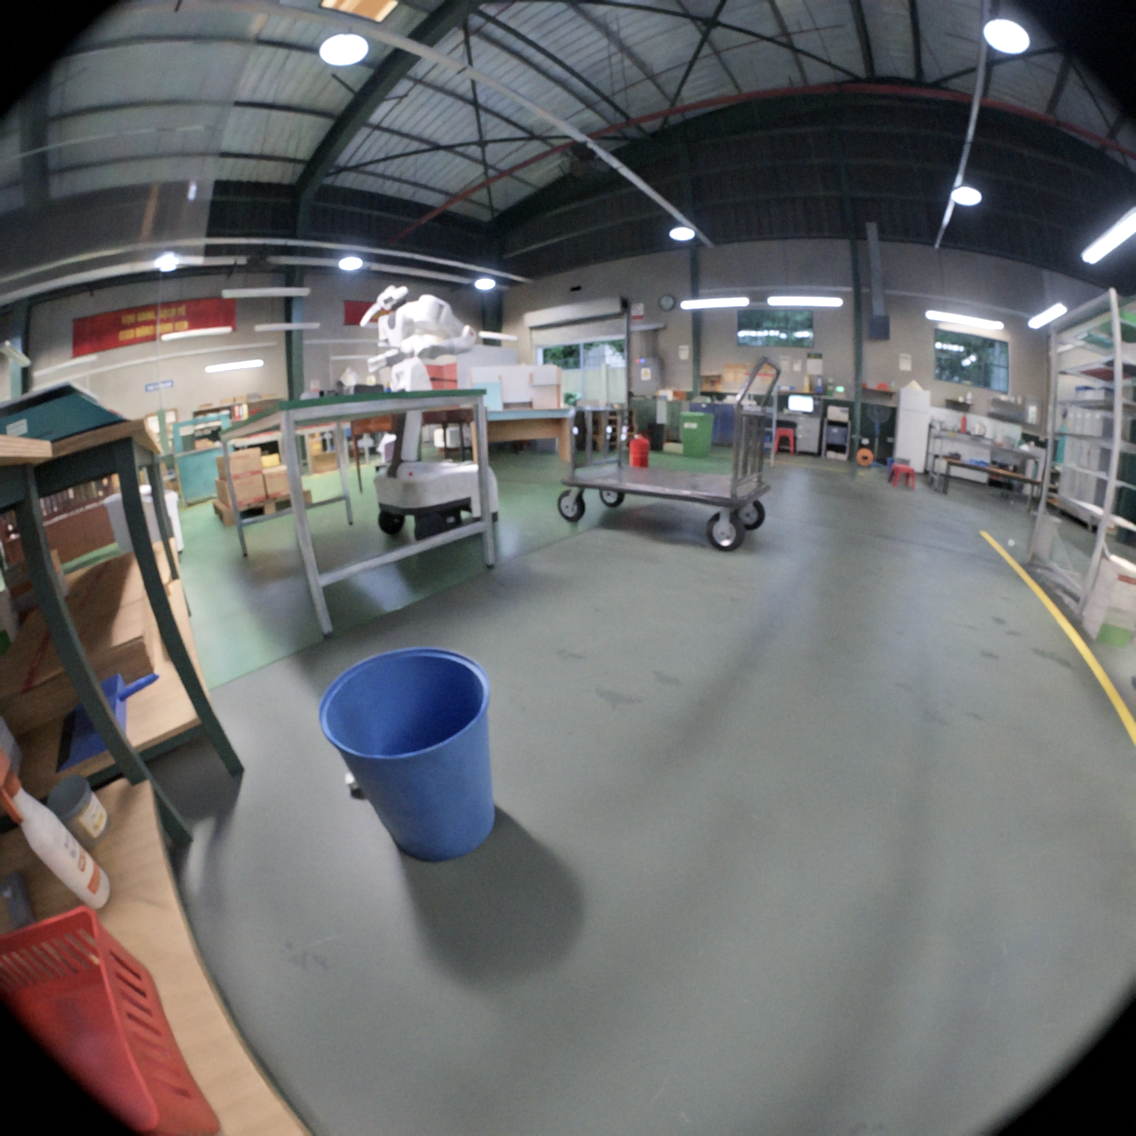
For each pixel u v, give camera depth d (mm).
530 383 5271
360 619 1406
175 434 4041
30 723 384
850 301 5764
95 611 774
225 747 658
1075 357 2662
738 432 1748
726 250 6809
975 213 3422
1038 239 2715
